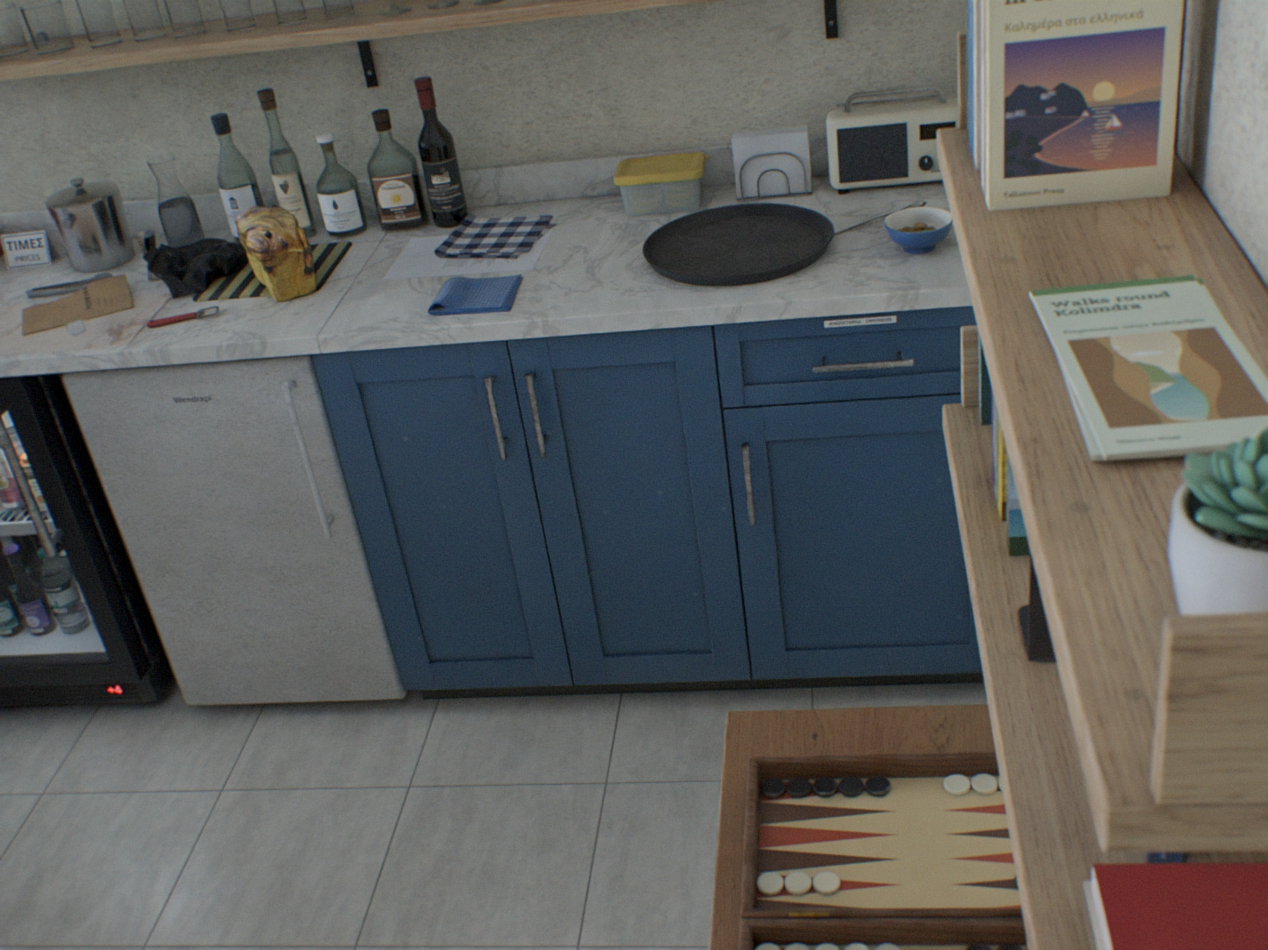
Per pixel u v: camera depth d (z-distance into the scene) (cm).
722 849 156.4
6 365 261.4
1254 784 56.6
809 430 251.7
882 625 273.6
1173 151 121.9
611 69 282.0
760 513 262.2
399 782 283.9
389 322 251.7
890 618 272.5
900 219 250.3
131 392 266.2
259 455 270.5
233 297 271.6
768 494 259.8
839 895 147.9
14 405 270.8
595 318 242.6
